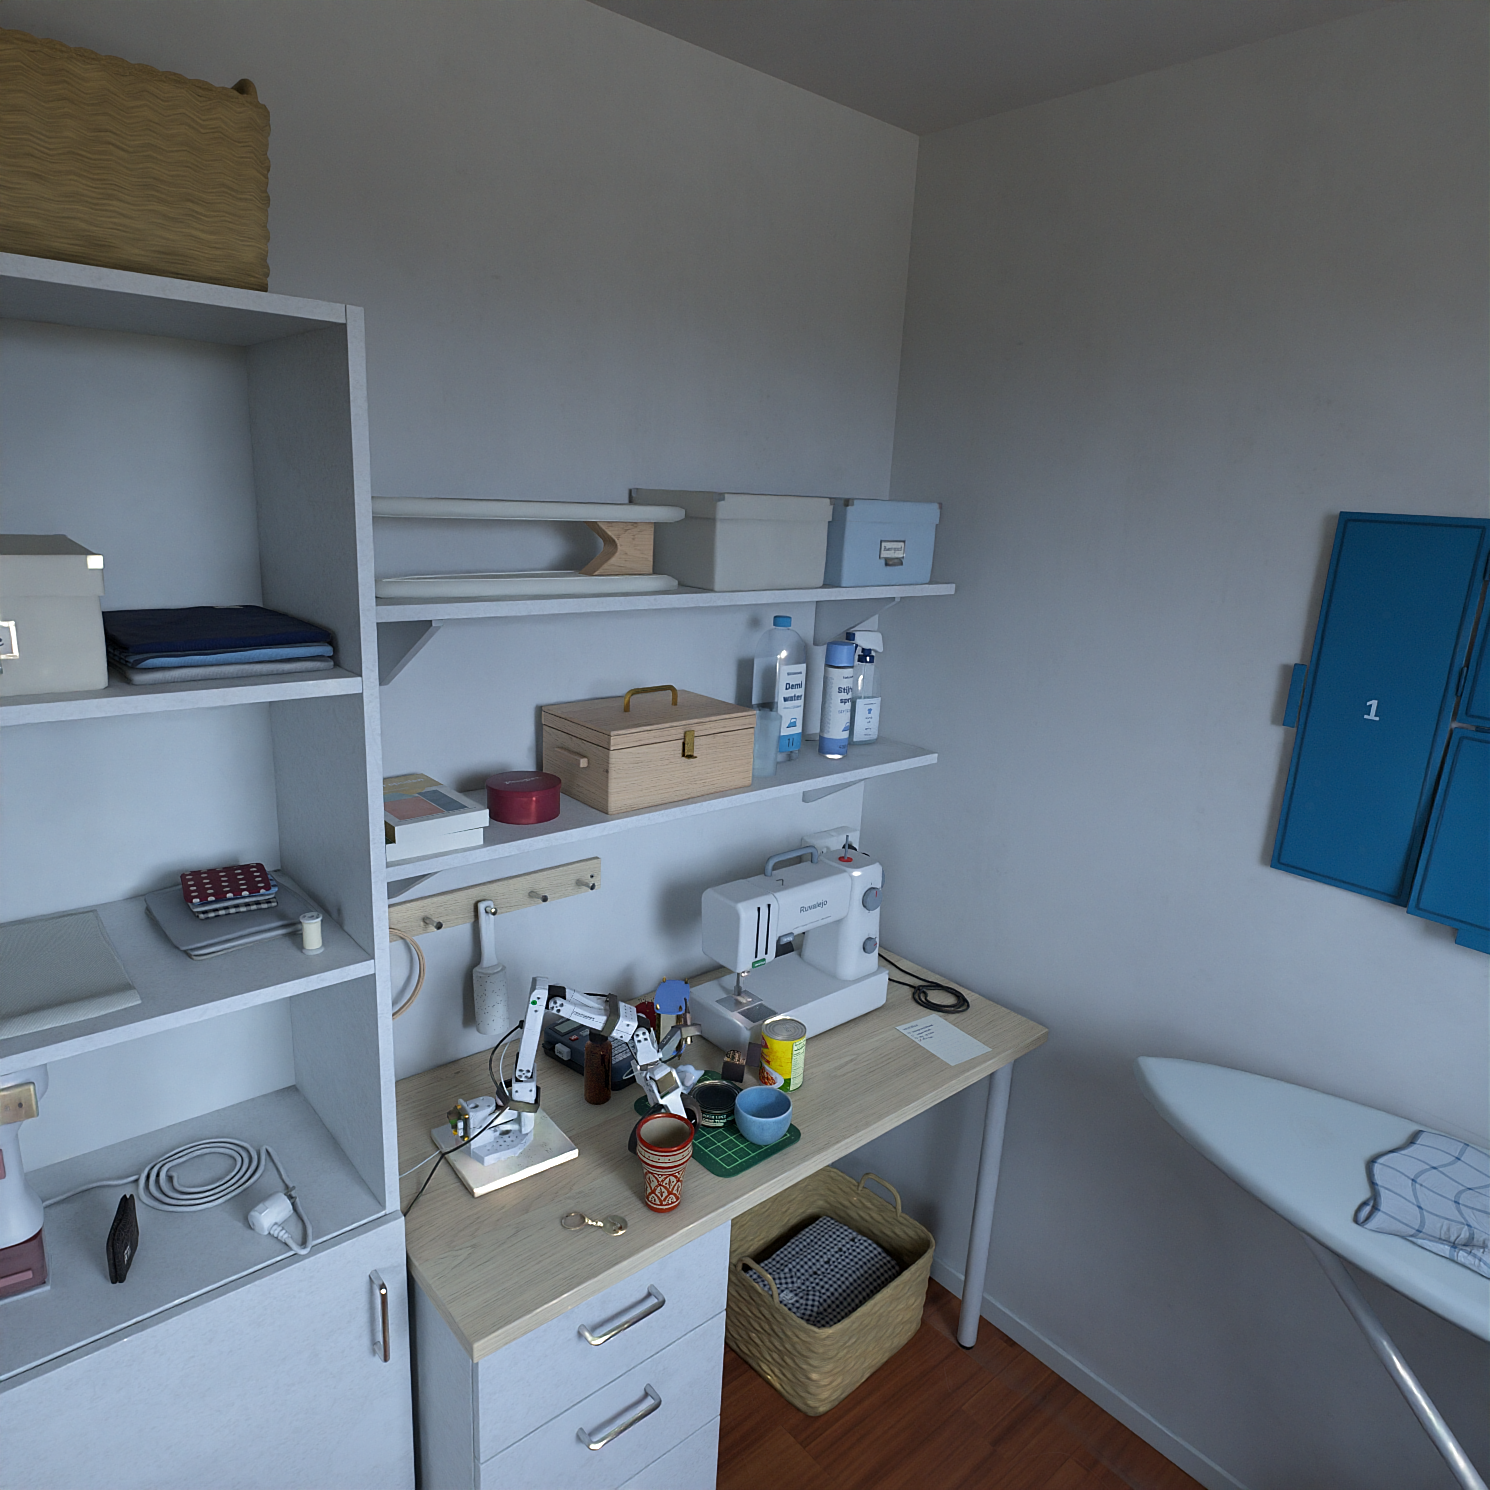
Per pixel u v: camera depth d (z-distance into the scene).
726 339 1.773
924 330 2.012
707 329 1.742
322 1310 1.226
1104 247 1.711
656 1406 1.377
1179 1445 1.882
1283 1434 1.739
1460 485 1.376
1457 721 1.401
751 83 1.689
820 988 1.887
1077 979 1.935
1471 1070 1.455
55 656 0.950
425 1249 1.311
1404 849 1.471
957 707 2.068
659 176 1.617
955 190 1.917
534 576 1.449
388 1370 1.311
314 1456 1.266
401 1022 1.654
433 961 1.668
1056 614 1.869
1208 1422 1.844
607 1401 1.363
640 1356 1.387
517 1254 1.311
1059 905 1.944
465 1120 1.458
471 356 1.482
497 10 1.397
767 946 1.760
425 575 1.511
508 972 1.771
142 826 1.311
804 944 1.995
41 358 1.136
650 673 1.828
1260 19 1.427
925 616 2.101
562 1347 1.284
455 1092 1.645
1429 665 1.417
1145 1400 1.939
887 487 2.126
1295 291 1.499
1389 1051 1.534
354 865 1.201
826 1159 1.551
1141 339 1.683
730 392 1.804
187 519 1.266
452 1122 1.458
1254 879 1.655
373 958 1.192
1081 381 1.773
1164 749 1.744
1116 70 1.619
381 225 1.362
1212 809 1.694
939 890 2.167
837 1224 2.271
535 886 1.748
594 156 1.537
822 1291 2.077
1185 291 1.620
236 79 1.218
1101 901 1.874
